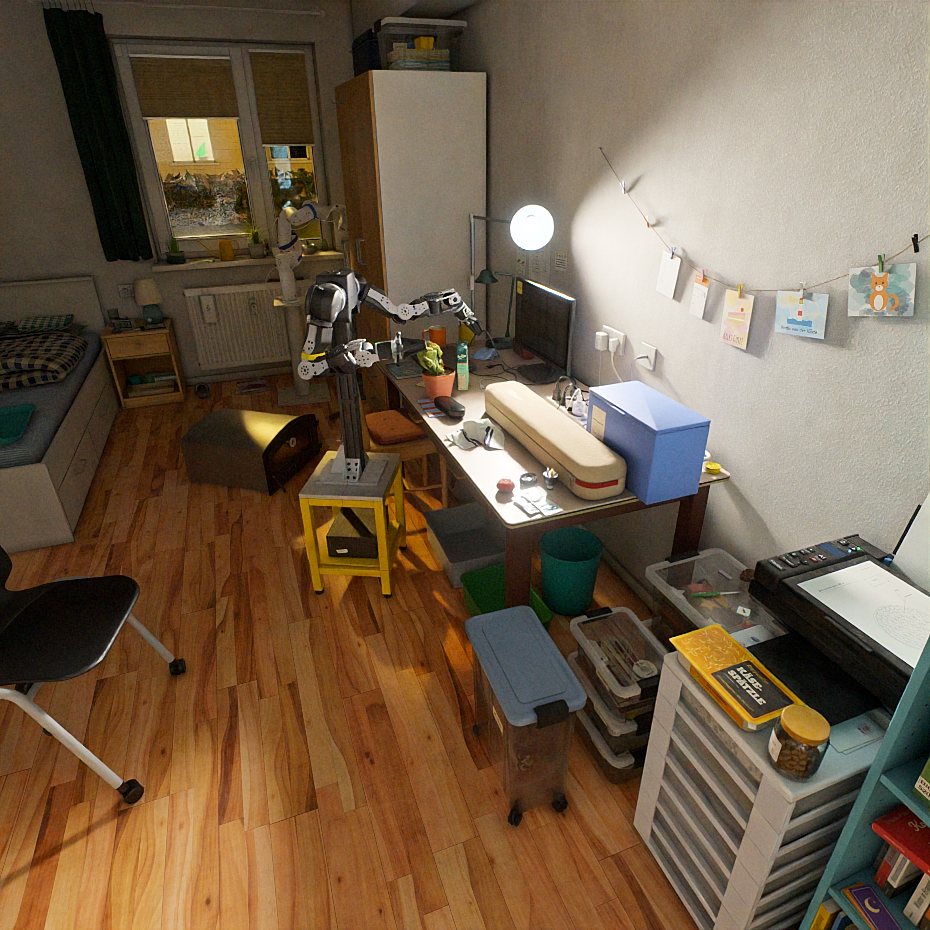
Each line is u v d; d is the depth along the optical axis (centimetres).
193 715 196.4
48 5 355.4
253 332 459.8
